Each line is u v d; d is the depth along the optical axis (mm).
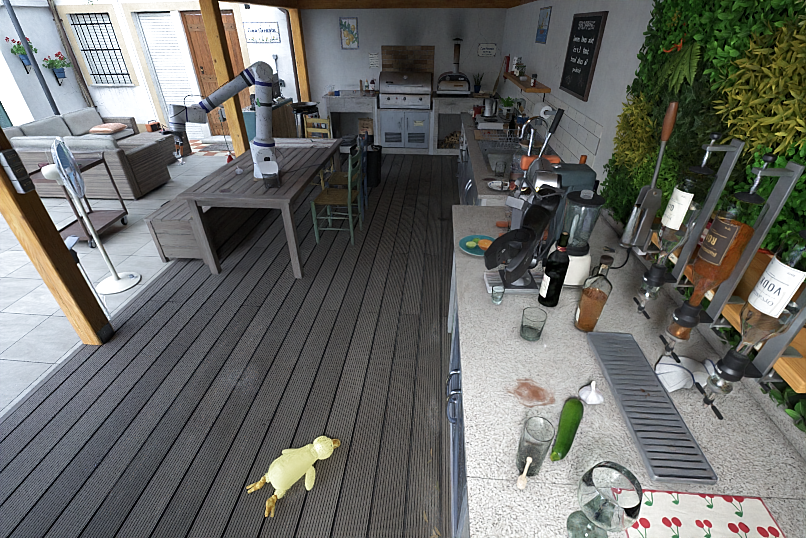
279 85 6213
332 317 2805
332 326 2721
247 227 4063
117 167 4417
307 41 6158
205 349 2525
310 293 3059
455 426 1629
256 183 3069
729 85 1207
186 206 3425
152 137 5727
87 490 1744
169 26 6278
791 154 952
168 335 2639
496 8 5703
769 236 998
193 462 1865
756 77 1104
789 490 853
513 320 1364
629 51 1917
